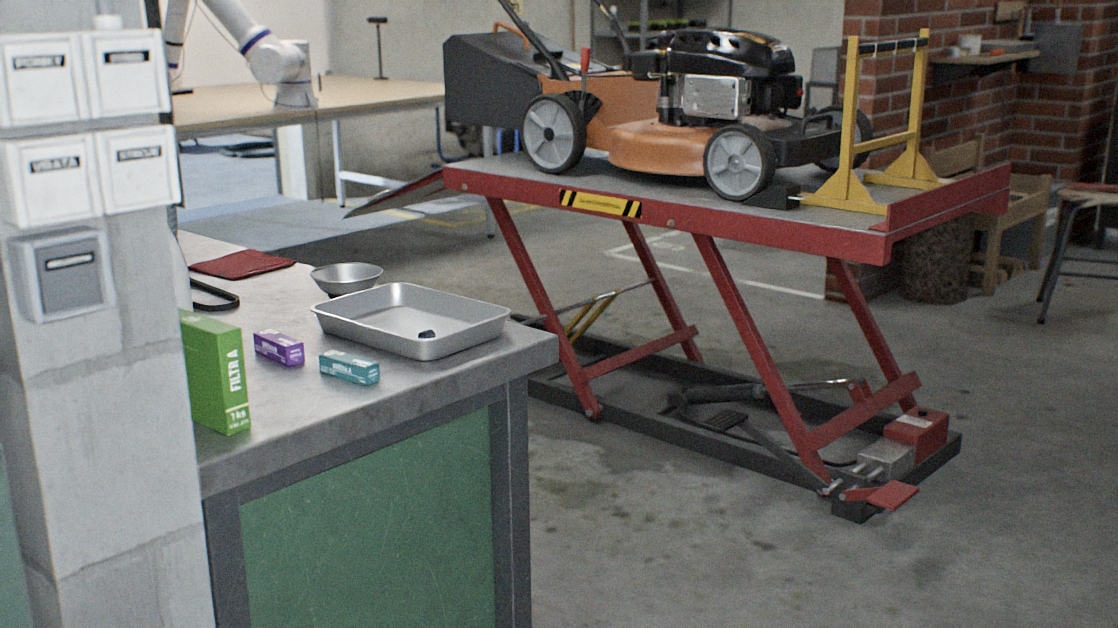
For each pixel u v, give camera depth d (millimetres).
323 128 6767
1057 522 2763
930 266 4515
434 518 1478
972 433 3291
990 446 3201
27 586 1076
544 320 3414
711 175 2877
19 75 868
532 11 7918
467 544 1538
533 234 5845
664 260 5292
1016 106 5428
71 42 892
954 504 2858
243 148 8722
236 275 1810
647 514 2816
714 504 2868
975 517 2790
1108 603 2413
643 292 4768
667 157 2996
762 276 4997
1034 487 2948
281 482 1228
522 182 3228
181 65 5636
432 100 5251
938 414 3050
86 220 970
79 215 925
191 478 1100
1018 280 4889
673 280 4948
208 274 1841
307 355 1445
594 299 3561
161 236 1025
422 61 7248
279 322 1583
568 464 3109
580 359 3915
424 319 1586
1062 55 5175
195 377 1210
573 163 3218
